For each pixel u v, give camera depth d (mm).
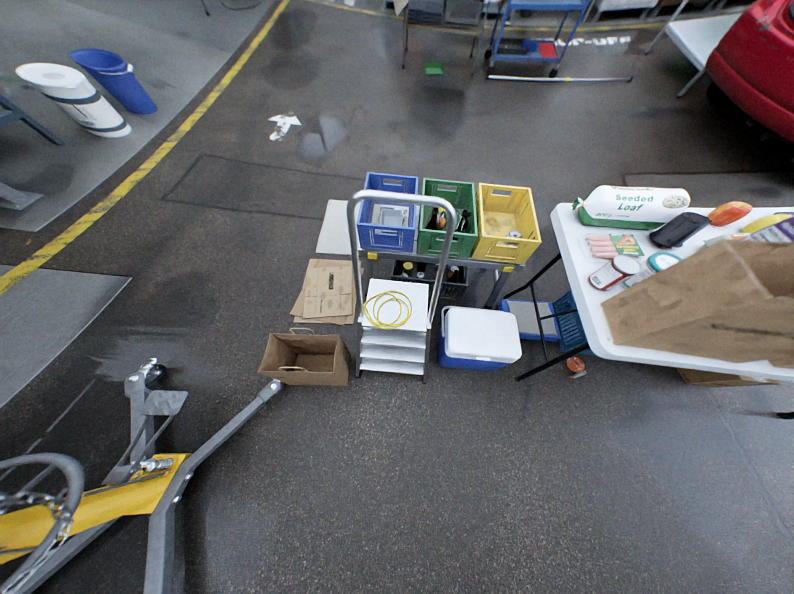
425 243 1129
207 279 1620
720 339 649
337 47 3431
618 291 852
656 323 650
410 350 1219
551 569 1070
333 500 1116
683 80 3312
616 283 800
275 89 2823
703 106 3022
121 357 1367
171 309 1508
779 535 1208
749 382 1324
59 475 1147
